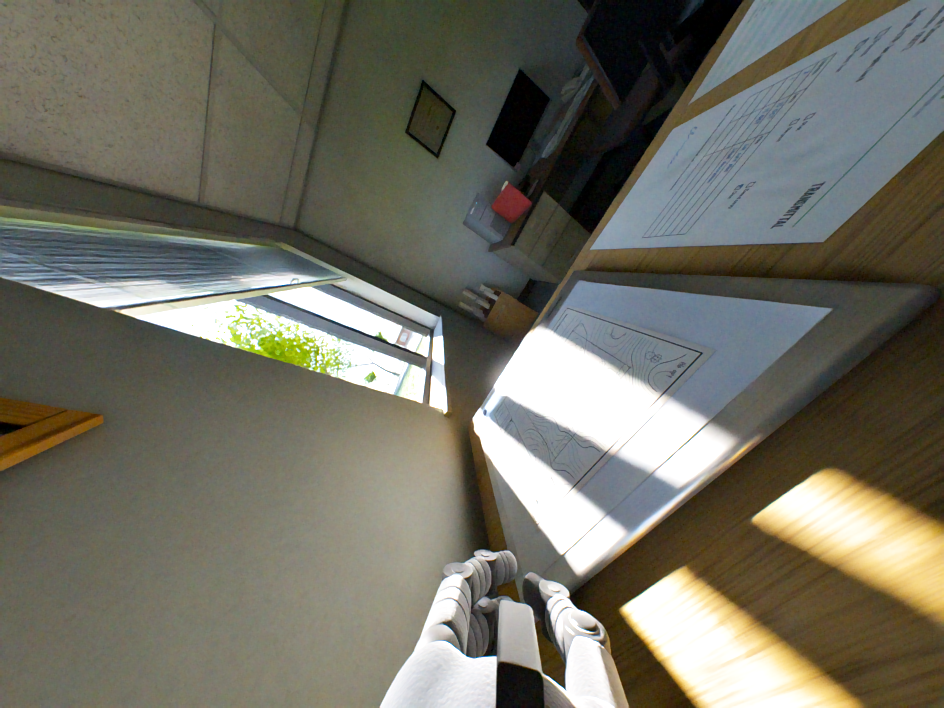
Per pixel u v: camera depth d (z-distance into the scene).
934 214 0.123
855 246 0.142
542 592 0.158
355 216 1.842
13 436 0.199
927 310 0.114
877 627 0.096
